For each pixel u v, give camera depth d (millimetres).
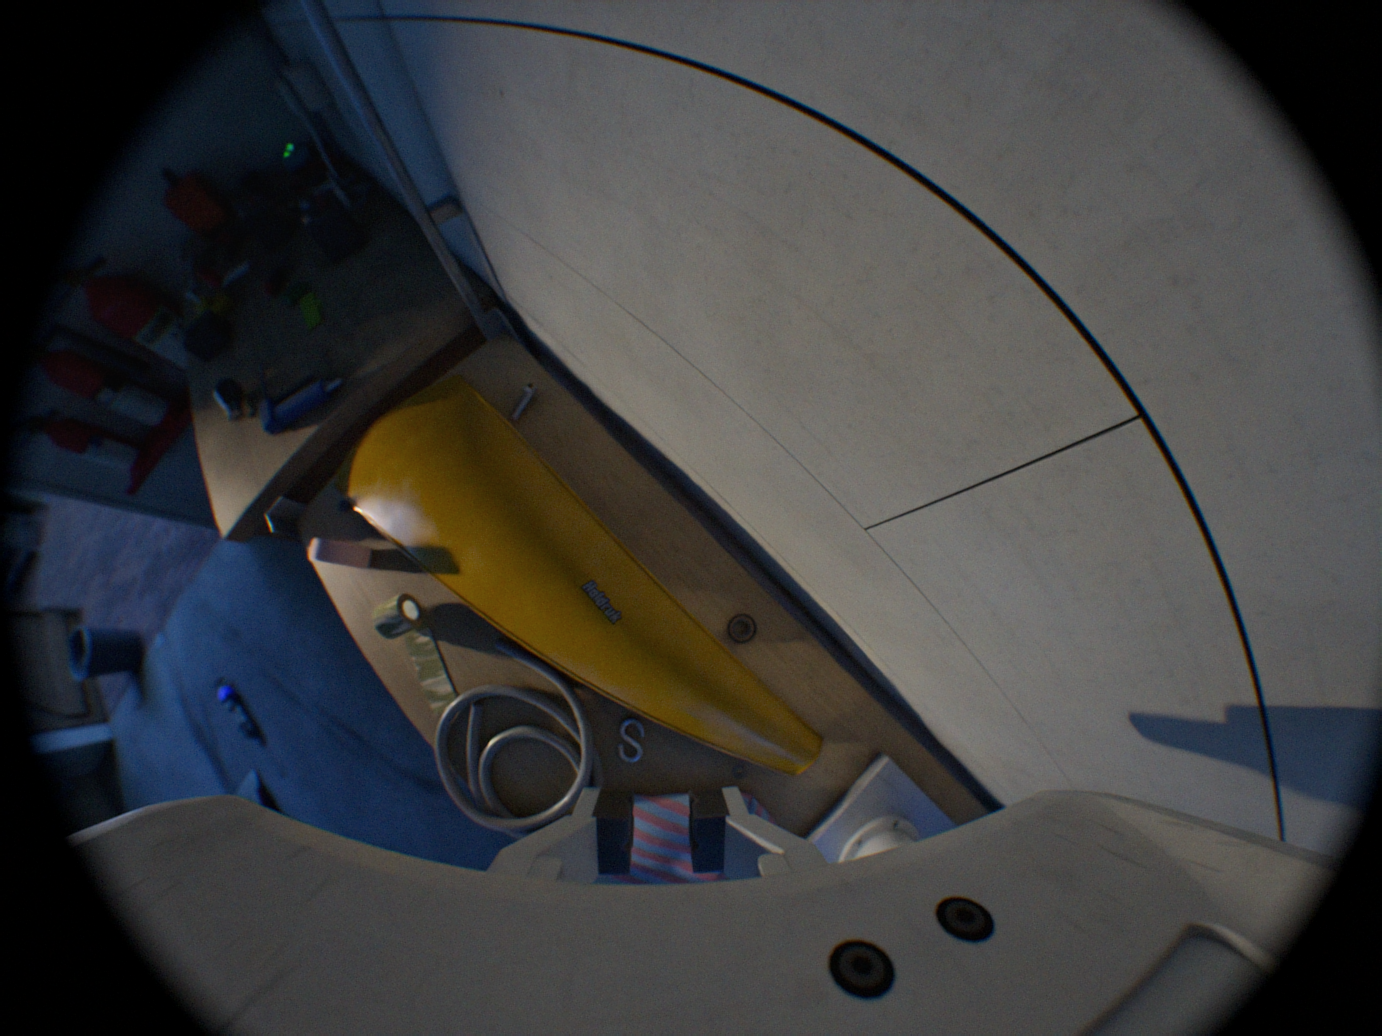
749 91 59
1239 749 56
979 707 226
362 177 404
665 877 290
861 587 248
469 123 131
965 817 359
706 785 332
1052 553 100
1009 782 281
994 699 200
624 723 330
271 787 753
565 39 65
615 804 73
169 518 608
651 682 302
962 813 360
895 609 230
